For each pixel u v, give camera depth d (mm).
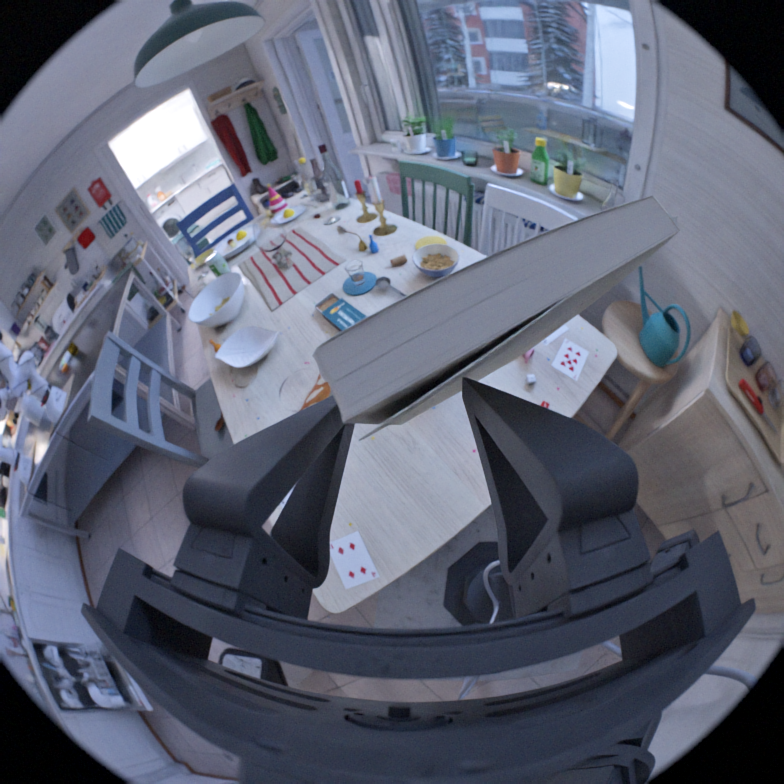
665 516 627
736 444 291
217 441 935
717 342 375
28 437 937
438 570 509
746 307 311
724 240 292
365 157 1495
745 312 322
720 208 246
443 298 64
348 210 1013
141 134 1850
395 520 446
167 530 1248
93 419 473
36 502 922
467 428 501
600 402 1164
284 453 65
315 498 87
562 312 89
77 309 1438
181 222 1117
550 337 554
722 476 348
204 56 243
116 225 1543
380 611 482
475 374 142
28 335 1234
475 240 1230
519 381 523
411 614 468
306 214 1085
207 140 2728
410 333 64
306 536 79
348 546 436
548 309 67
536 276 63
